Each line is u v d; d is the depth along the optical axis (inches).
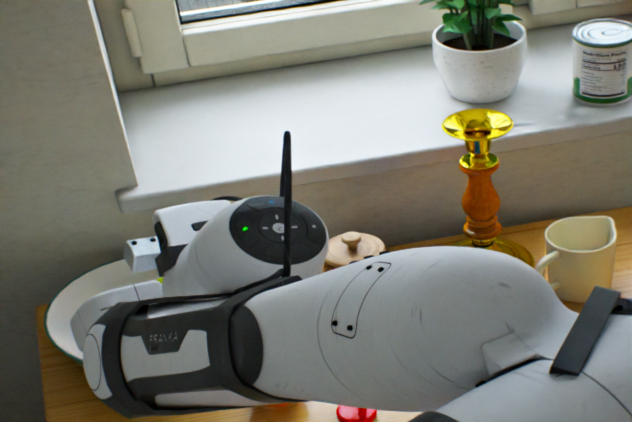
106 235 68.66
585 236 66.07
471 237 66.72
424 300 27.36
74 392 63.08
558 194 72.57
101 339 38.36
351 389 30.42
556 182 71.97
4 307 70.58
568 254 63.29
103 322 38.76
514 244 69.31
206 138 70.32
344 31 74.35
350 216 70.86
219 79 75.69
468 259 27.89
